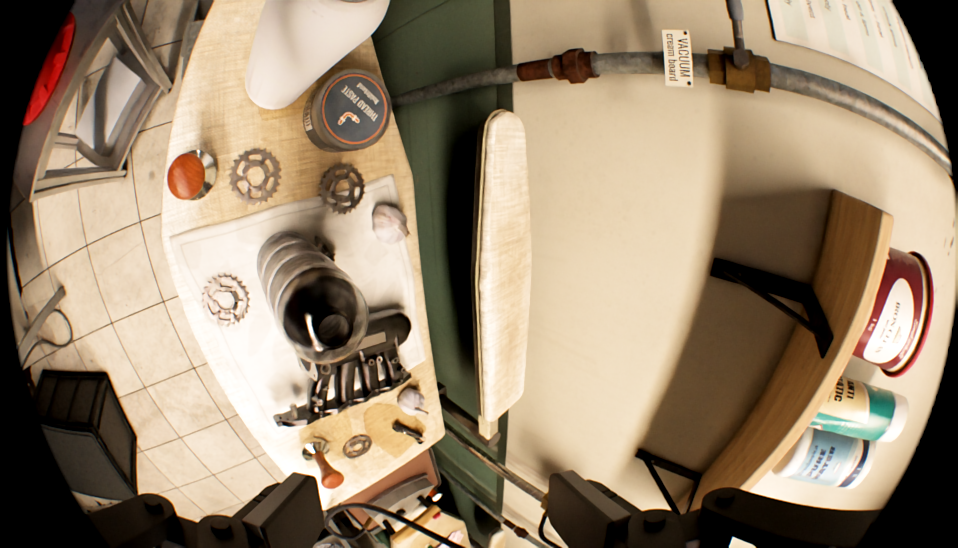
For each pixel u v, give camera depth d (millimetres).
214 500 782
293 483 55
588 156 397
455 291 708
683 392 366
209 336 270
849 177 139
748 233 265
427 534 307
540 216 485
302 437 393
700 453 349
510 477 632
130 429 443
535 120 439
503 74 381
